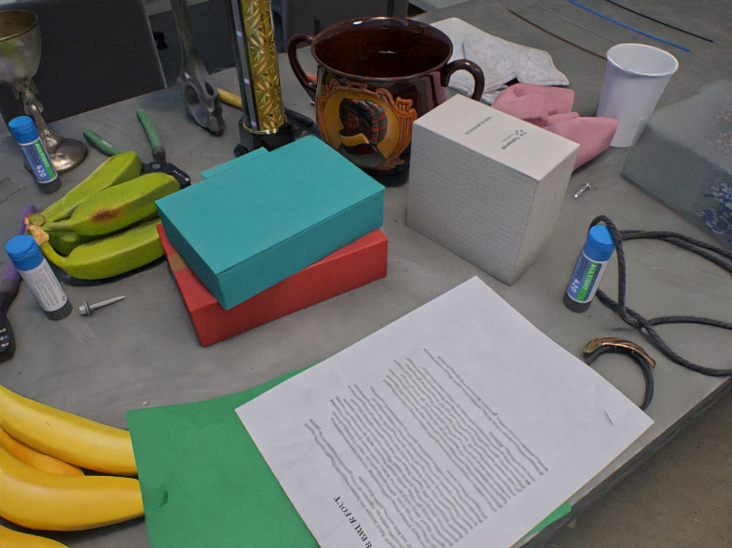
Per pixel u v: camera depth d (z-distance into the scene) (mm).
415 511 424
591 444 460
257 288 500
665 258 609
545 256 613
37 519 374
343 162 562
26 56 626
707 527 1226
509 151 515
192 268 522
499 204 532
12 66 623
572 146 520
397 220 656
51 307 544
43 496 378
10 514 371
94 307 561
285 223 499
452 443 463
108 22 1247
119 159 629
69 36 1230
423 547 407
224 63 2765
